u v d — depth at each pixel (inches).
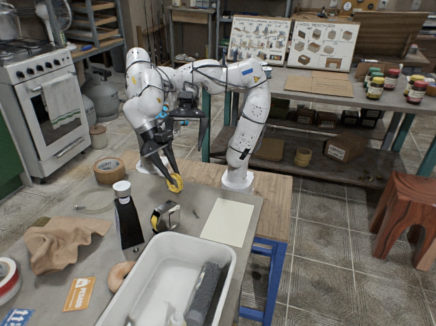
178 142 115.90
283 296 64.24
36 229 32.60
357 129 110.03
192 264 31.16
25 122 81.00
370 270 70.66
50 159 89.66
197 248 30.50
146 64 41.01
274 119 115.07
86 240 32.31
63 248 31.53
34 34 106.61
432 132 128.97
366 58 91.06
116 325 25.17
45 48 87.28
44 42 106.63
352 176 85.74
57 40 90.77
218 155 92.58
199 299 26.83
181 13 165.89
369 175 86.43
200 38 185.89
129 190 30.18
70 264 31.06
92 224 35.29
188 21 166.93
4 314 27.01
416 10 152.26
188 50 191.68
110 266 30.93
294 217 83.94
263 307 62.08
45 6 93.85
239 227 35.83
